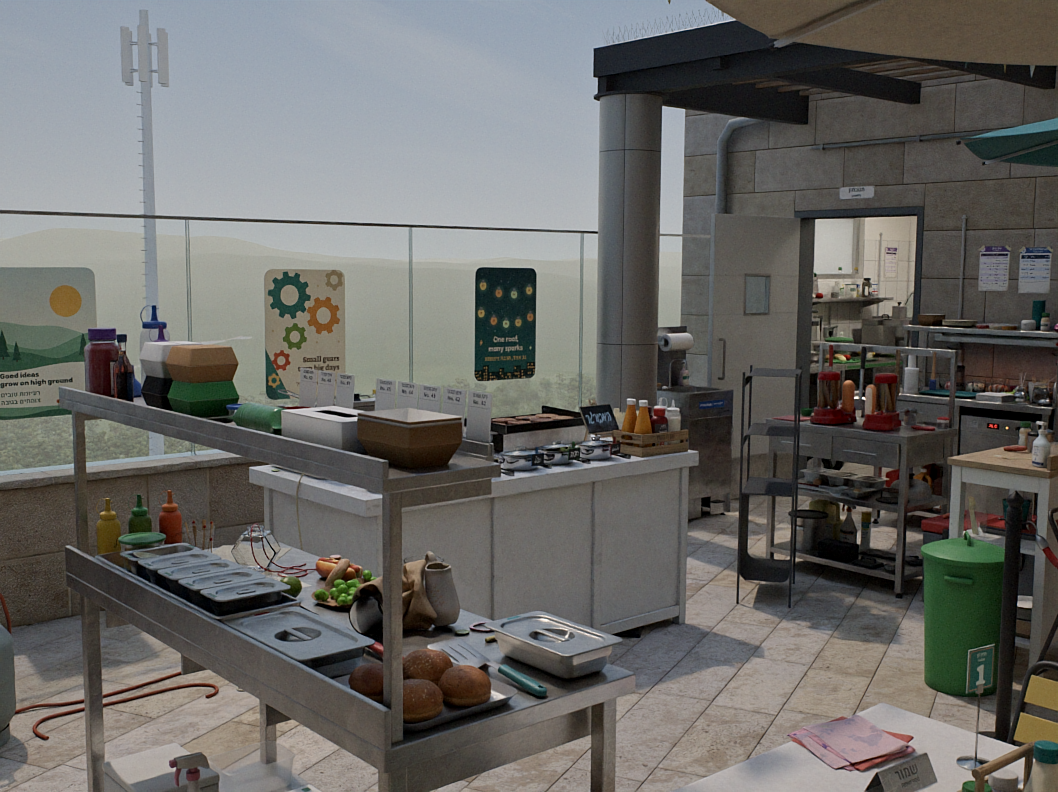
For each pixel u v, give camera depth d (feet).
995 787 6.398
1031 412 22.990
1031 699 8.789
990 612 15.259
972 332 24.905
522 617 8.131
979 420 23.896
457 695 6.984
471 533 15.613
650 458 17.653
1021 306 25.242
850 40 7.459
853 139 28.101
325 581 9.833
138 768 9.997
